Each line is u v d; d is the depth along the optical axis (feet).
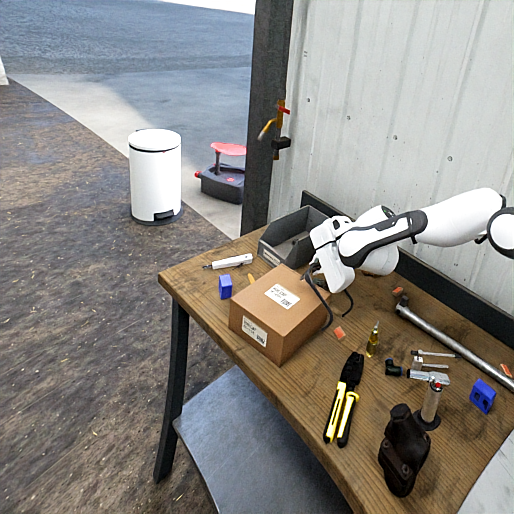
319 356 3.665
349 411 3.192
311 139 5.653
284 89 5.412
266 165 6.095
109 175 10.824
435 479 2.994
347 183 5.396
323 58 5.217
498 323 4.189
